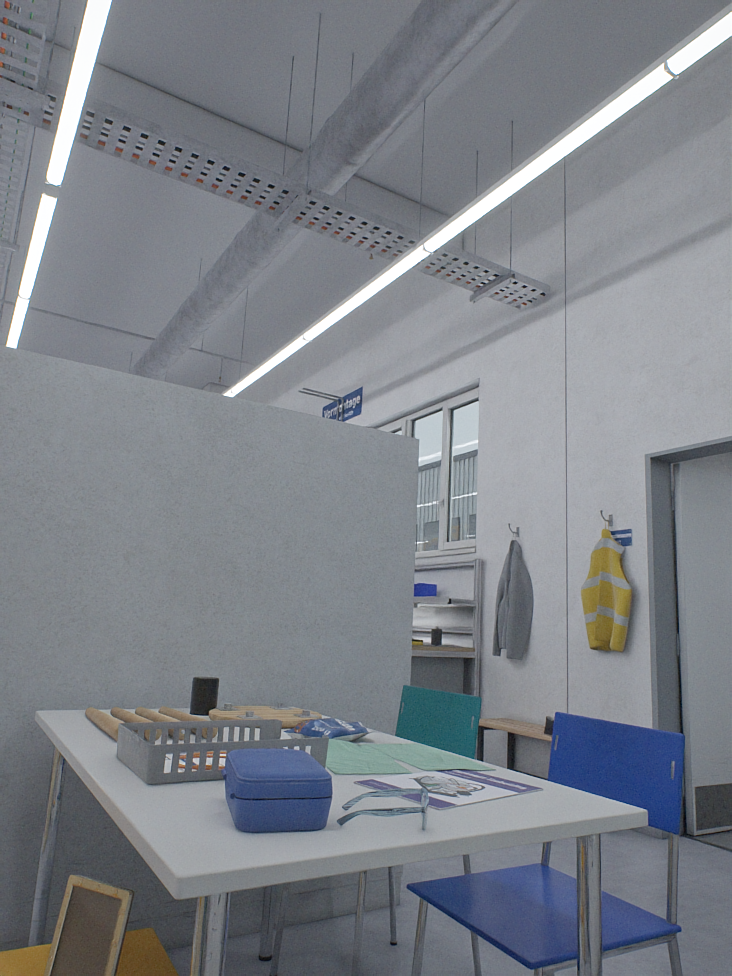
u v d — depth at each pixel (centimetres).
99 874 203.8
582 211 473.7
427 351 615.1
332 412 760.9
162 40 423.2
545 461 468.8
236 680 233.9
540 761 433.8
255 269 538.6
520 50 416.9
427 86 349.9
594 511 426.2
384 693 263.5
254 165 365.2
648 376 406.4
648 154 431.1
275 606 245.1
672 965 135.6
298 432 260.0
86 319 832.1
